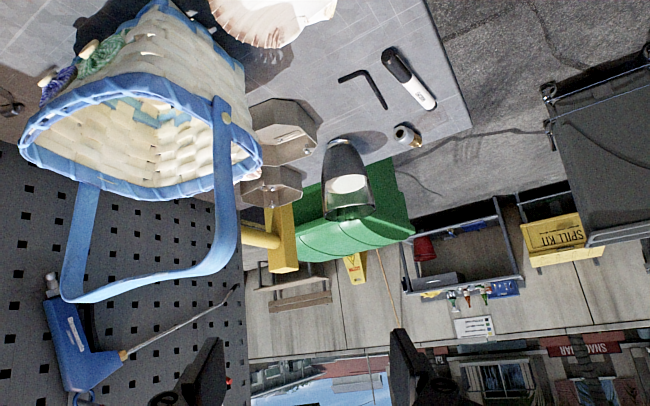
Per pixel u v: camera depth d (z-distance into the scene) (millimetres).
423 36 384
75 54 350
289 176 641
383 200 1497
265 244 1073
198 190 395
